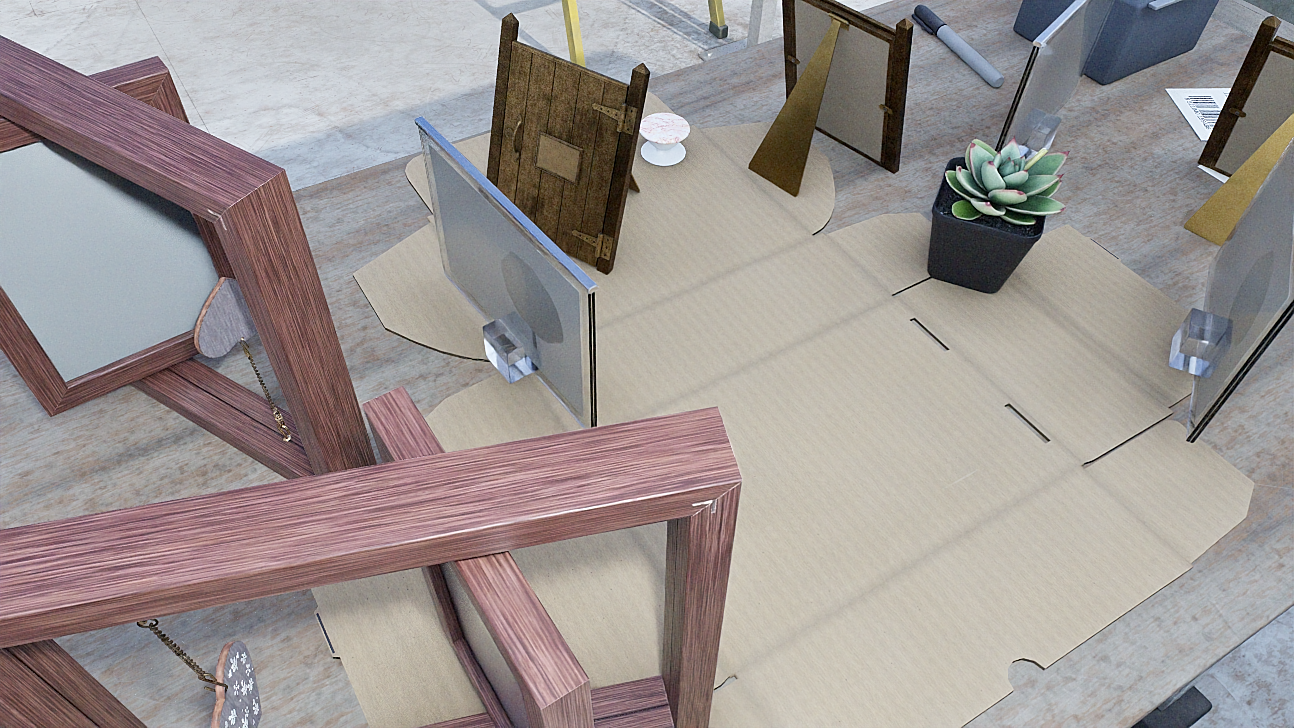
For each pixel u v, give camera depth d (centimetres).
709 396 59.9
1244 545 54.3
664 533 53.3
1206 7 85.0
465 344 62.2
